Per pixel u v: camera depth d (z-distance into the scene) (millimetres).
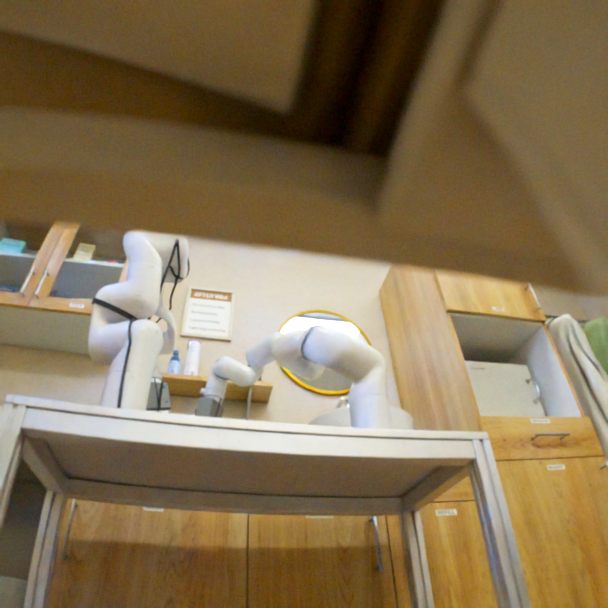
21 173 196
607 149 88
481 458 783
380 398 995
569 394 1610
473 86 149
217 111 275
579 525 1212
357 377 1061
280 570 1011
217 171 217
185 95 275
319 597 985
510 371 1811
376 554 1081
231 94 243
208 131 241
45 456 752
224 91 243
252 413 1888
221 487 943
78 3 232
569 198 101
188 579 951
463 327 1802
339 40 222
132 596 896
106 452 788
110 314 1013
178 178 208
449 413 1610
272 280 2429
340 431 759
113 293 1011
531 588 1061
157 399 1322
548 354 1760
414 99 222
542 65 111
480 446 800
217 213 223
